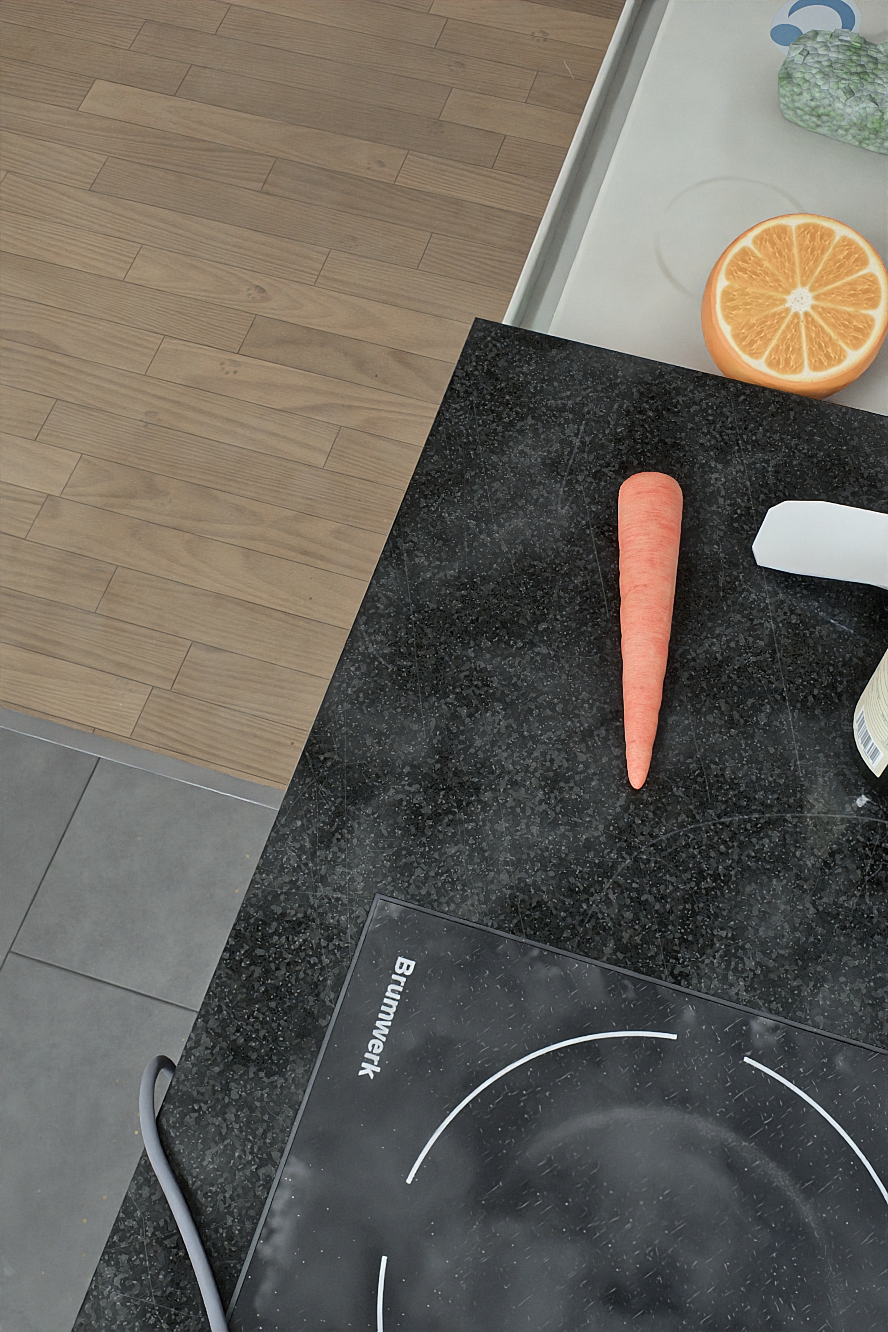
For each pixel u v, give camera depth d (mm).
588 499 727
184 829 1608
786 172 896
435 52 2172
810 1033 604
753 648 688
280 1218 573
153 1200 577
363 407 1872
